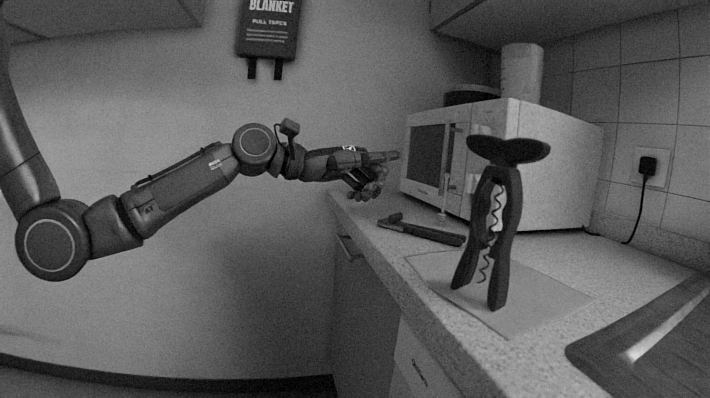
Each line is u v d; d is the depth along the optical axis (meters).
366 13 0.819
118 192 0.736
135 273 0.803
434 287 0.298
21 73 0.535
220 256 0.875
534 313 0.244
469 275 0.286
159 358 0.887
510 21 0.635
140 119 0.712
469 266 0.280
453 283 0.291
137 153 0.731
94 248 0.282
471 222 0.269
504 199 0.484
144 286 0.820
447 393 0.250
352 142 0.908
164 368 0.901
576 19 0.525
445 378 0.258
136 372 0.871
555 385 0.150
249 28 0.707
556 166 0.505
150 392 0.884
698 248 0.330
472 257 0.278
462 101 0.726
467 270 0.280
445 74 0.937
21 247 0.210
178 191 0.353
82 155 0.674
